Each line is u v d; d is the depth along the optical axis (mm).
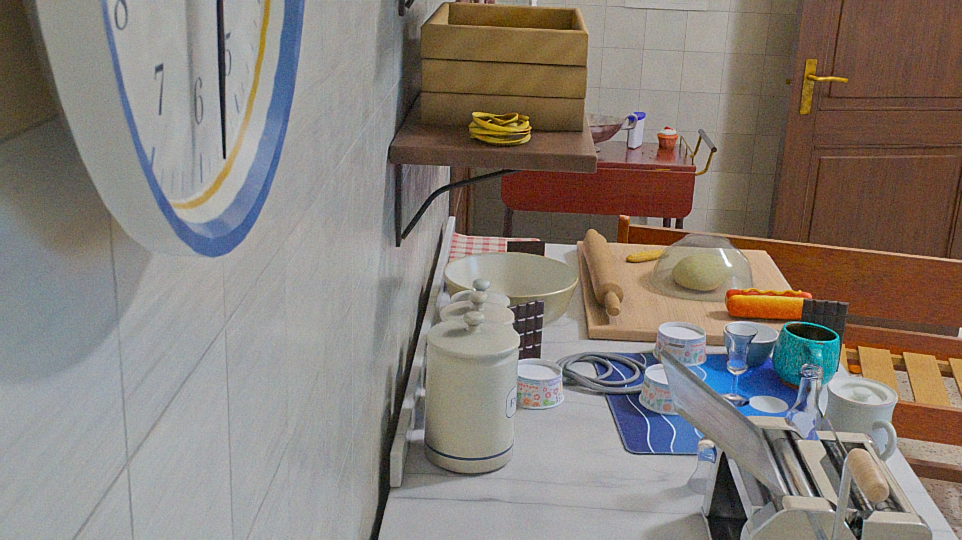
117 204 325
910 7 3805
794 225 3979
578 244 2327
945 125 3983
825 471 1224
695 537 1308
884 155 3982
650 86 4126
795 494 1186
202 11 413
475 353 1368
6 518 336
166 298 483
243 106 483
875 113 3904
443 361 1385
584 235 4324
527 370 1656
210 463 570
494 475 1428
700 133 4011
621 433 1549
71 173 372
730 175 4224
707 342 1875
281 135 493
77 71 283
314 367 868
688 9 4025
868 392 1428
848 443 1296
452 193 2558
